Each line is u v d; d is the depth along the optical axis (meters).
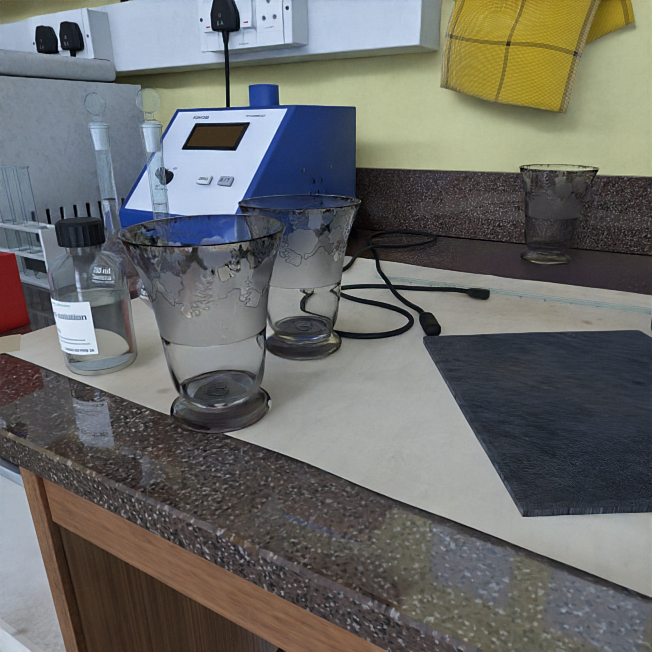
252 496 0.260
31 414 0.337
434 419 0.324
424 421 0.322
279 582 0.226
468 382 0.361
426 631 0.192
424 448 0.295
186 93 1.041
